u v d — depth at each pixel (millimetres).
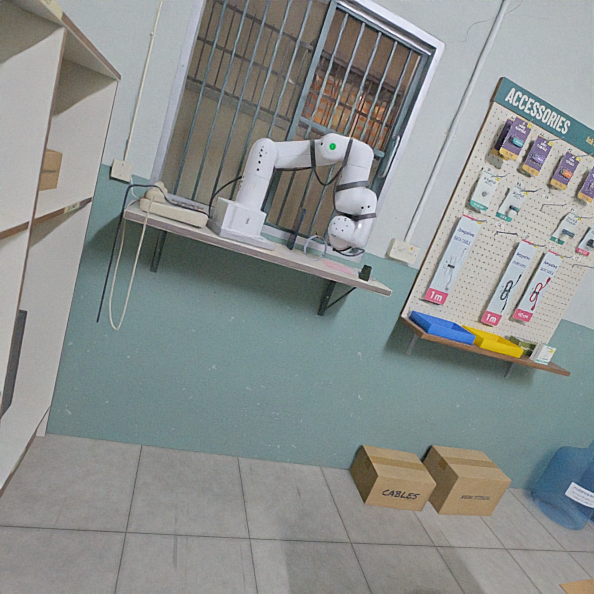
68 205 964
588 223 1677
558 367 1740
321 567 1296
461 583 1432
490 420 1974
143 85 1144
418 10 1251
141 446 1533
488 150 1451
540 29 1365
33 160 706
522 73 1403
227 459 1634
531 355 1694
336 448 1790
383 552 1446
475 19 1302
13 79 660
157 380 1467
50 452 1356
